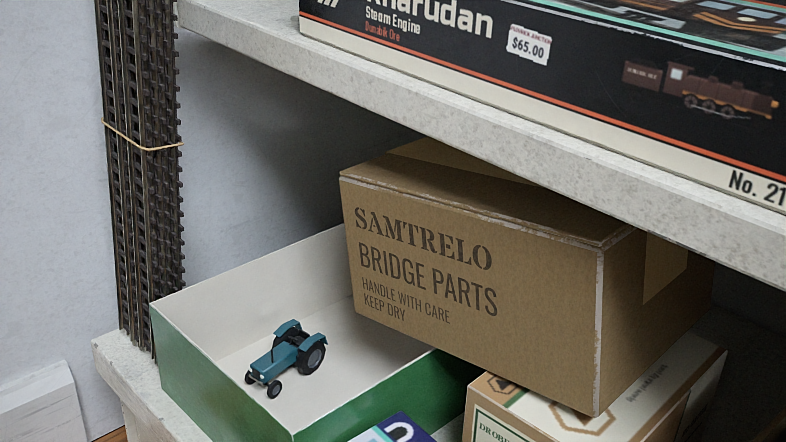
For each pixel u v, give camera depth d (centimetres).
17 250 53.1
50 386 57.9
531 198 37.8
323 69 40.1
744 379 53.8
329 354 54.6
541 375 37.8
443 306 41.2
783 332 58.2
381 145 73.7
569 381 36.6
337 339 56.1
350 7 38.0
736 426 49.8
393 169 43.3
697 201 26.4
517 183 39.8
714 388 44.0
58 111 51.3
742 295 59.8
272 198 66.9
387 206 41.6
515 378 39.2
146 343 52.5
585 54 28.7
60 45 49.7
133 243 49.4
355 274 45.9
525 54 30.8
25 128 50.2
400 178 41.9
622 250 34.2
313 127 66.9
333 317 58.4
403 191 40.4
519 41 30.8
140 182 46.9
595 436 36.9
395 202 41.0
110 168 49.7
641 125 27.9
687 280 40.7
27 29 48.0
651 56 26.7
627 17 28.6
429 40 34.6
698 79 25.7
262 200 66.2
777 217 25.1
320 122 67.2
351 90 38.8
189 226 62.0
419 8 34.4
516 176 40.7
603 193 29.2
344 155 70.8
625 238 34.2
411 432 42.1
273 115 63.4
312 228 71.7
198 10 47.9
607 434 37.1
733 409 51.1
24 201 52.1
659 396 39.5
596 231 33.8
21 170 51.1
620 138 28.7
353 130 70.4
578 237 33.5
